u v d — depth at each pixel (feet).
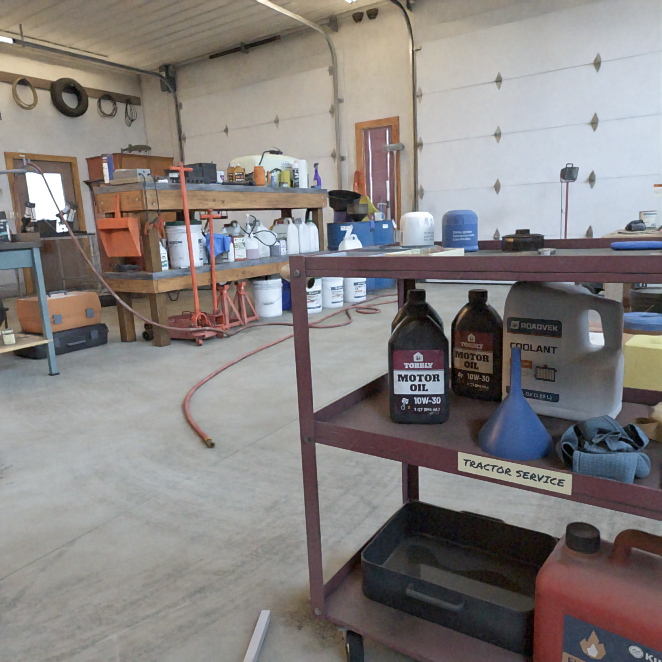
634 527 5.039
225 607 4.248
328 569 4.649
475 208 22.291
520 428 2.782
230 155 29.011
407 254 2.694
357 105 24.560
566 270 2.238
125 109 31.169
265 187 16.380
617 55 18.586
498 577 3.654
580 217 20.189
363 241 21.160
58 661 3.793
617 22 18.407
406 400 3.239
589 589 2.671
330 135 25.398
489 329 3.510
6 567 4.900
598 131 19.333
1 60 25.686
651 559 2.802
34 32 24.522
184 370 11.377
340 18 24.204
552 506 5.464
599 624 2.618
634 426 2.583
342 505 5.681
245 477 6.419
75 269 29.522
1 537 5.394
